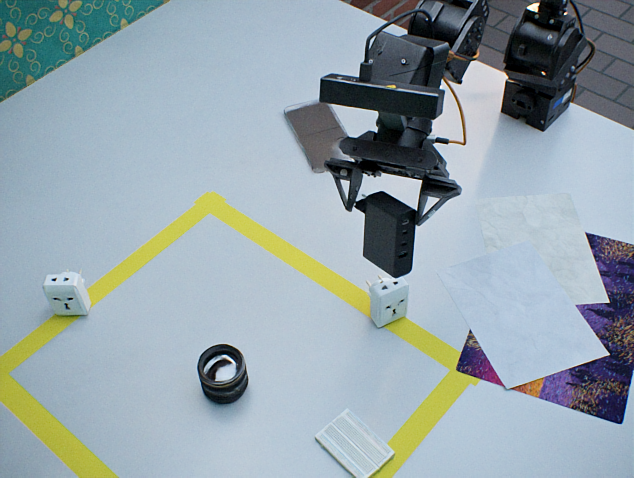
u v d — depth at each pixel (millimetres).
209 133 1375
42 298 1157
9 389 1060
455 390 1030
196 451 990
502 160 1301
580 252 1167
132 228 1238
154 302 1143
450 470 960
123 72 1497
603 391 1019
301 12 1600
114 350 1093
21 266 1198
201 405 1032
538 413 1004
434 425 999
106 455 992
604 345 1064
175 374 1064
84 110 1429
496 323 1093
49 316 1135
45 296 1159
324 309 1122
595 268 1147
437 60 857
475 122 1364
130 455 991
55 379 1067
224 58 1512
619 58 2742
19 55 1439
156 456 988
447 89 1424
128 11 1581
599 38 2820
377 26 1557
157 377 1062
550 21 1206
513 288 1130
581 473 950
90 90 1466
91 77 1491
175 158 1337
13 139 1387
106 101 1443
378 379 1046
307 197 1265
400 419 1007
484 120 1366
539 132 1340
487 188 1261
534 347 1066
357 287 1145
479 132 1347
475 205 1238
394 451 979
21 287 1172
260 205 1259
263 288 1151
